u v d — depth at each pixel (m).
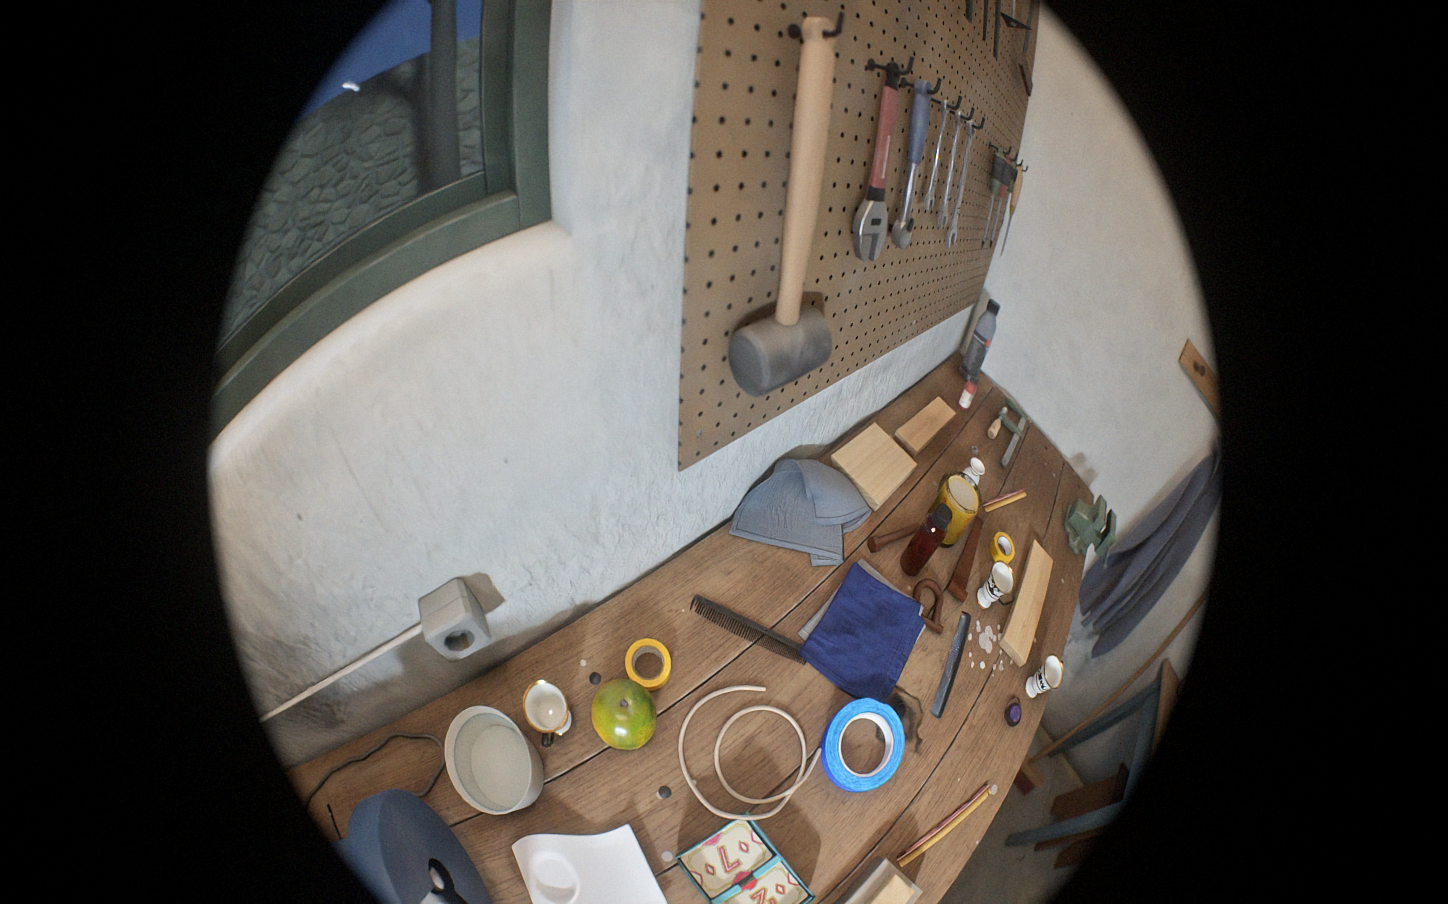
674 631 0.522
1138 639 0.622
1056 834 0.534
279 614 0.169
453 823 0.289
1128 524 0.669
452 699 0.402
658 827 0.353
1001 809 0.873
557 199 0.266
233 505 0.108
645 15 0.166
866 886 0.277
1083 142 0.451
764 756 0.421
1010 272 0.859
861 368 0.677
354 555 0.233
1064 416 0.841
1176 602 0.467
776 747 0.429
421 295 0.212
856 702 0.450
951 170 0.397
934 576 0.595
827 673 0.490
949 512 0.516
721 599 0.558
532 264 0.246
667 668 0.470
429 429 0.247
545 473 0.357
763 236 0.331
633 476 0.445
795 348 0.350
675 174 0.269
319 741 0.248
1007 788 0.345
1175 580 0.478
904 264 0.523
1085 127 0.420
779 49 0.213
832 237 0.388
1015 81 0.417
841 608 0.546
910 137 0.321
